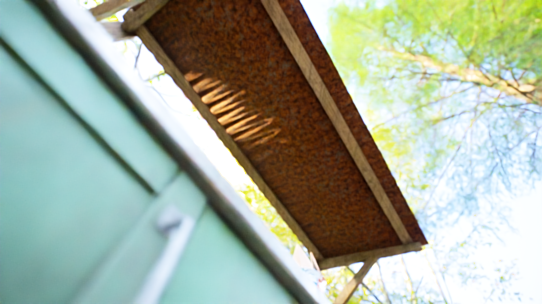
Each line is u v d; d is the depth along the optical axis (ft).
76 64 0.801
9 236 0.502
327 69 3.984
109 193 0.718
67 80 0.748
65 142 0.679
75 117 0.736
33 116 0.641
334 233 5.770
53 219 0.577
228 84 4.390
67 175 0.645
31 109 0.645
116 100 0.873
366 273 5.300
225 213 1.106
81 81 0.788
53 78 0.714
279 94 4.331
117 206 0.720
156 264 0.719
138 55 9.576
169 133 0.962
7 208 0.519
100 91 0.832
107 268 0.608
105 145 0.773
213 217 1.052
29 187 0.566
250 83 4.332
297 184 5.226
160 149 0.945
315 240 5.991
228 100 4.544
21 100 0.635
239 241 1.126
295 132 4.669
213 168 1.093
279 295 1.197
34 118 0.641
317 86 4.026
